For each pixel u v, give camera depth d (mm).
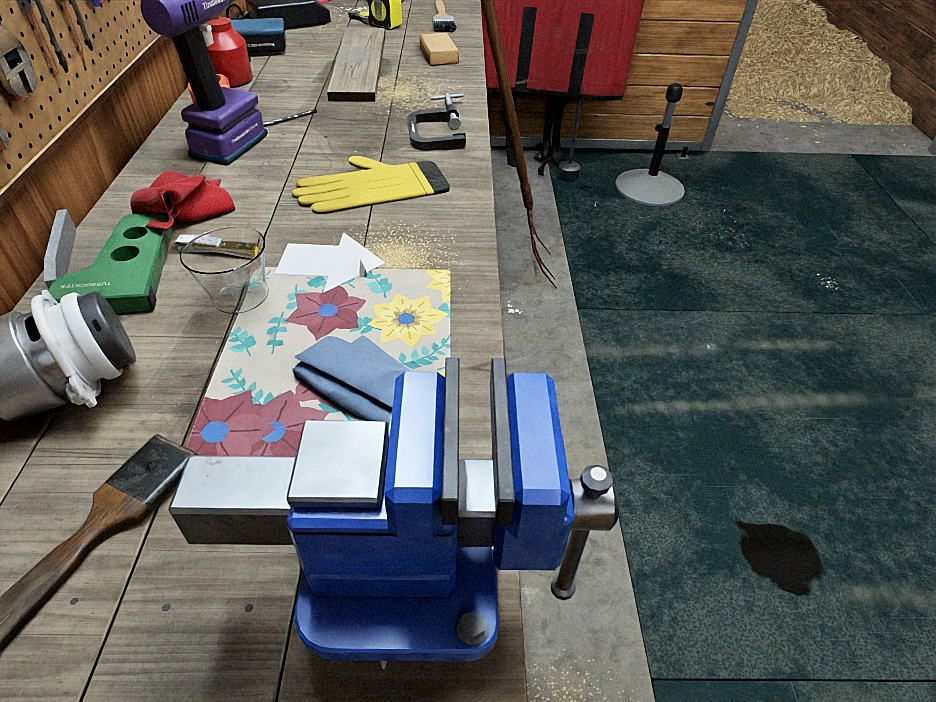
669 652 1348
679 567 1487
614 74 2465
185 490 392
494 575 443
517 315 2120
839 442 1767
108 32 915
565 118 2843
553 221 2538
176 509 384
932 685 1313
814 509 1610
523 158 1970
